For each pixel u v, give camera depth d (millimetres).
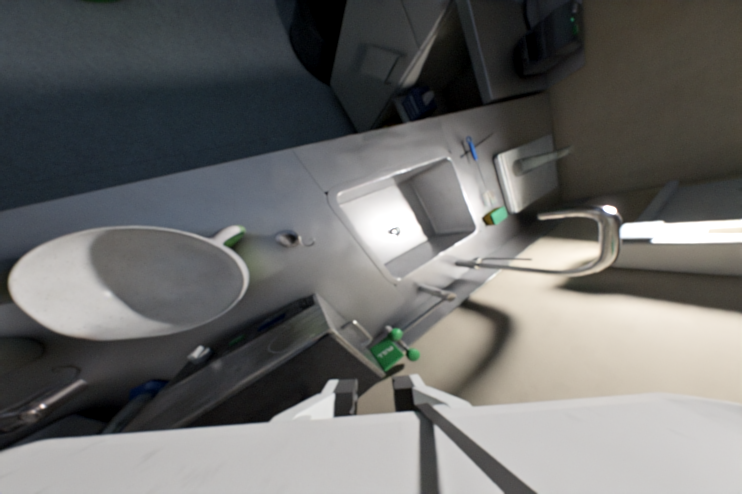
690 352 232
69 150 718
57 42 670
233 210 308
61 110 696
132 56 753
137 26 747
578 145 748
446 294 444
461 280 593
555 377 263
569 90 670
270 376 191
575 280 415
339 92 1018
